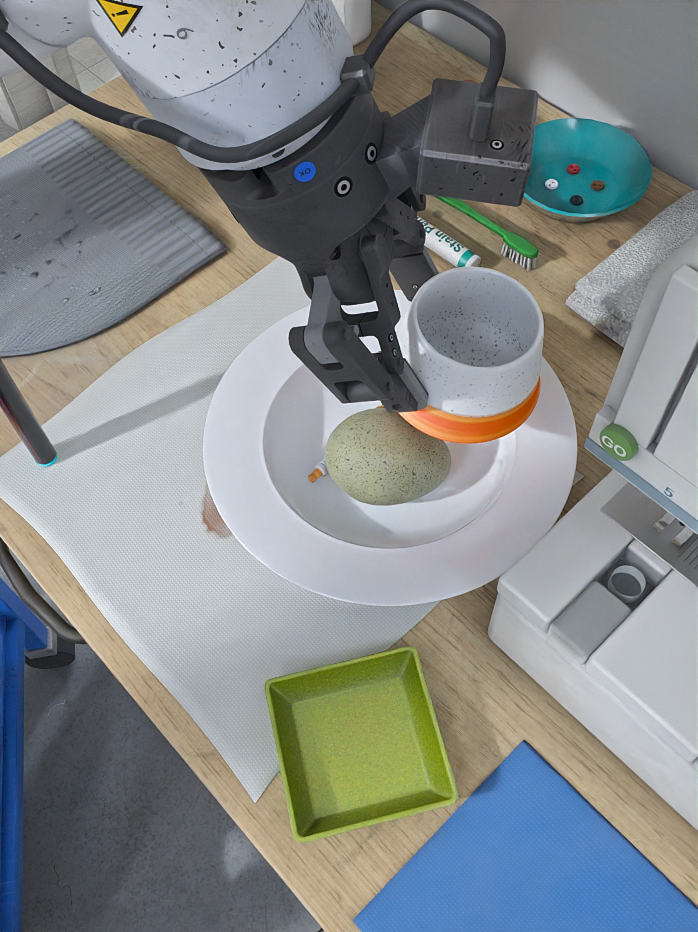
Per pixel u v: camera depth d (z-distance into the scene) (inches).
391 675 19.79
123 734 50.31
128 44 11.55
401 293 23.93
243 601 21.11
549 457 21.23
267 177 13.94
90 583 21.48
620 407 13.52
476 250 26.58
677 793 17.40
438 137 13.36
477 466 22.41
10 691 43.58
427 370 17.99
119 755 49.72
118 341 25.29
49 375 24.77
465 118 13.54
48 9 11.13
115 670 20.39
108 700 51.33
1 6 11.01
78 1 11.07
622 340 24.14
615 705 17.01
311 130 13.21
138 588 21.36
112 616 21.02
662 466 13.63
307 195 13.69
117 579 21.50
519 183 13.44
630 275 24.70
